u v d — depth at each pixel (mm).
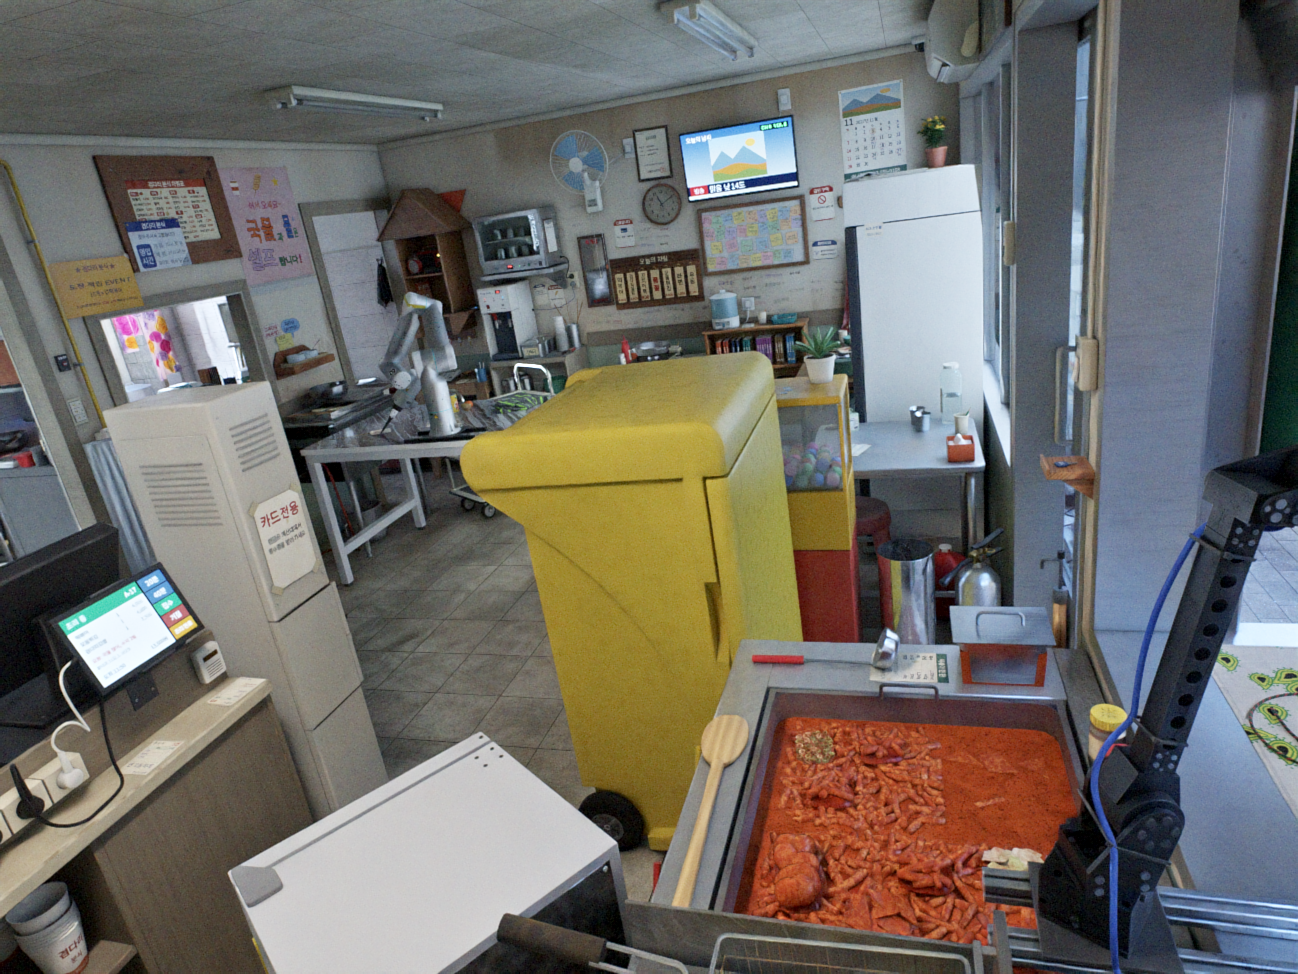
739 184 5279
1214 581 792
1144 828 861
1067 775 1382
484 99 4581
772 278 5551
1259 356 1347
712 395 2106
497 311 5795
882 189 3408
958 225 3377
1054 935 932
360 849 1365
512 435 2044
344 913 1240
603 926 1311
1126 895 892
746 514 2091
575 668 2268
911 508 3858
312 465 4353
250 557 1855
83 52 2462
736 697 1631
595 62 3924
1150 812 857
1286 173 1231
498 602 4137
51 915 1442
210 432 1757
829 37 4201
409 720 3246
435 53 3200
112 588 1612
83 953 1504
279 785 1898
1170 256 1306
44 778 1459
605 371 2655
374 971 1134
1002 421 3356
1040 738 1480
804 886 1185
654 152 5466
